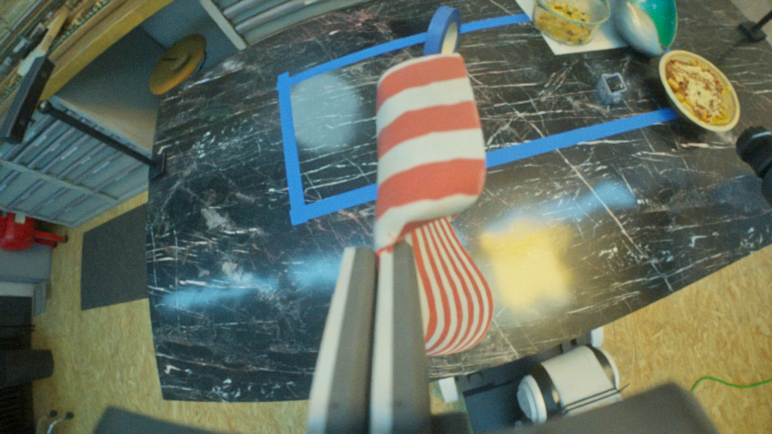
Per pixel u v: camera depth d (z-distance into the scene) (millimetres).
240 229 525
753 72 393
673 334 856
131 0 598
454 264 195
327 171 518
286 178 531
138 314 1351
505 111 486
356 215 489
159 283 537
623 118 439
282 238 504
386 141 94
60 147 960
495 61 515
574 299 392
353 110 540
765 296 770
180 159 606
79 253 1597
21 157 873
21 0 618
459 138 81
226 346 475
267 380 447
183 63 1029
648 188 402
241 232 523
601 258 397
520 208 442
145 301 1360
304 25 637
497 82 503
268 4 762
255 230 518
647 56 457
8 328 1408
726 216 353
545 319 395
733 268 842
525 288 412
